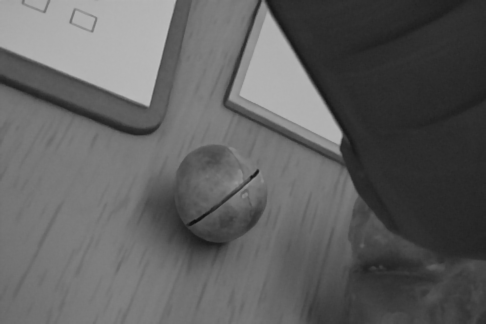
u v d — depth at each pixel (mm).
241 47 398
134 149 347
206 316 317
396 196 62
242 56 390
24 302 297
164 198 339
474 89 55
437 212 59
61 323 297
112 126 349
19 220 314
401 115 56
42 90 344
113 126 349
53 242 313
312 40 57
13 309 294
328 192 368
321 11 55
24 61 348
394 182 60
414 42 54
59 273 307
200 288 323
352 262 352
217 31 398
